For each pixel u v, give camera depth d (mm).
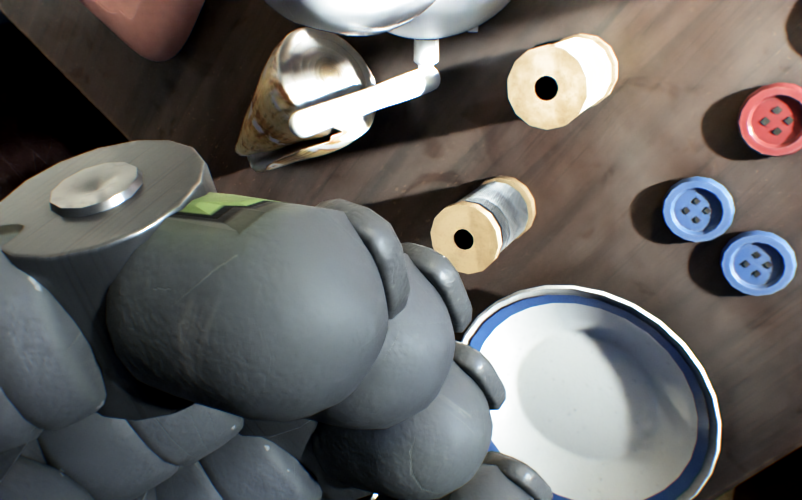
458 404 71
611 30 268
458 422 70
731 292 278
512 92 249
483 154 307
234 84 355
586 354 309
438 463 69
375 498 86
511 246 315
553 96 269
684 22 256
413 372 56
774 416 286
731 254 270
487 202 279
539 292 298
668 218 276
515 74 247
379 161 331
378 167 333
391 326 55
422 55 279
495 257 273
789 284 268
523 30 283
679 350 279
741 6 247
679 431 295
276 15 332
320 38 302
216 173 379
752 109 252
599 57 257
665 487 303
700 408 283
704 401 280
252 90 351
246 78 351
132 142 52
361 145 333
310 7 210
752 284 271
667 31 260
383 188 335
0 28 492
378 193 337
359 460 72
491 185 296
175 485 74
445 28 263
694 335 290
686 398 287
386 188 334
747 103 251
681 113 266
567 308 298
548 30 279
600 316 293
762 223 266
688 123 266
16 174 410
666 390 294
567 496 327
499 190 291
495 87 295
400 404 56
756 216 266
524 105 248
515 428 334
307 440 75
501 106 297
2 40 476
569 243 302
